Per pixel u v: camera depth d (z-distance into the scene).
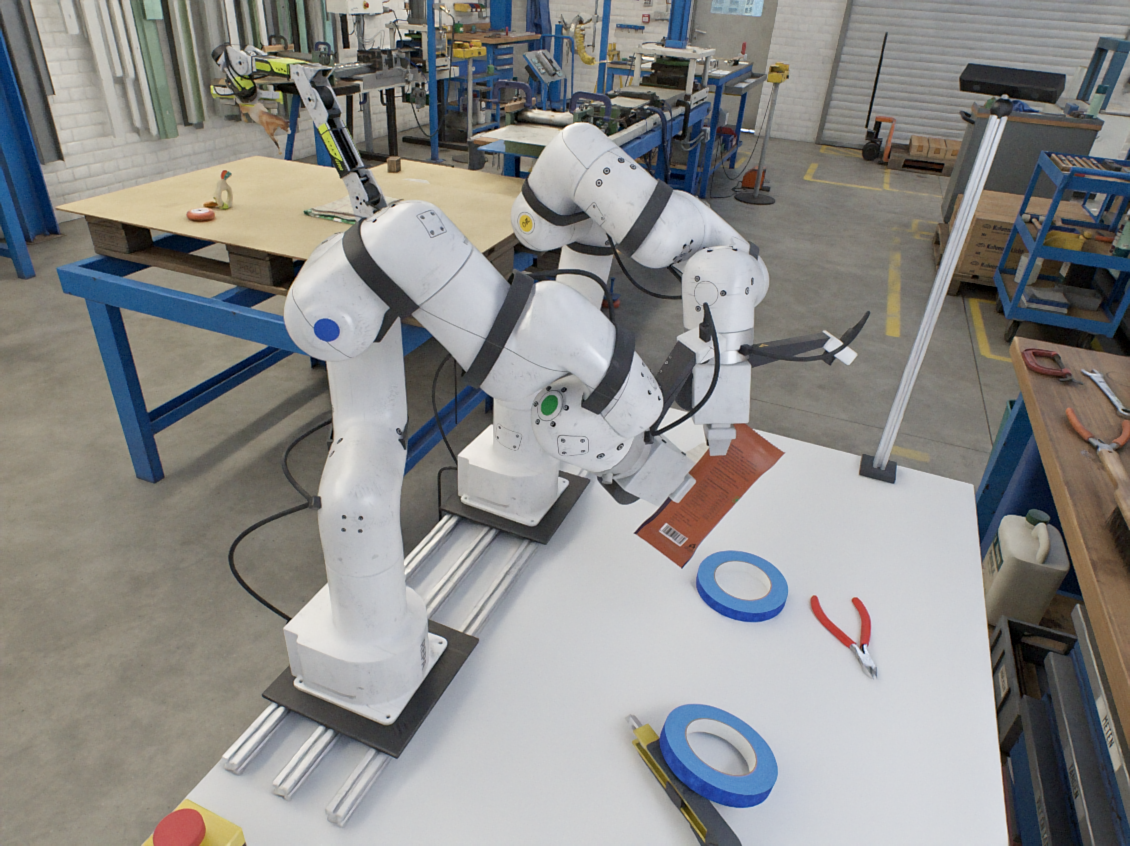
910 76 8.105
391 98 6.386
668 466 0.766
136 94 4.965
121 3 4.750
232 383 2.725
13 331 3.393
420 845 0.717
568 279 1.057
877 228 5.743
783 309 4.179
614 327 0.663
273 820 0.730
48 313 3.577
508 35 8.051
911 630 0.999
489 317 0.612
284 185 2.512
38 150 4.439
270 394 3.042
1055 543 1.802
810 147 8.539
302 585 2.130
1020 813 1.188
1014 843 1.354
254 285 2.098
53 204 4.652
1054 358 1.688
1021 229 3.978
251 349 3.377
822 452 1.371
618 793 0.775
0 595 2.031
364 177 1.959
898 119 8.323
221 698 1.792
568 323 0.612
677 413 1.464
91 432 2.731
